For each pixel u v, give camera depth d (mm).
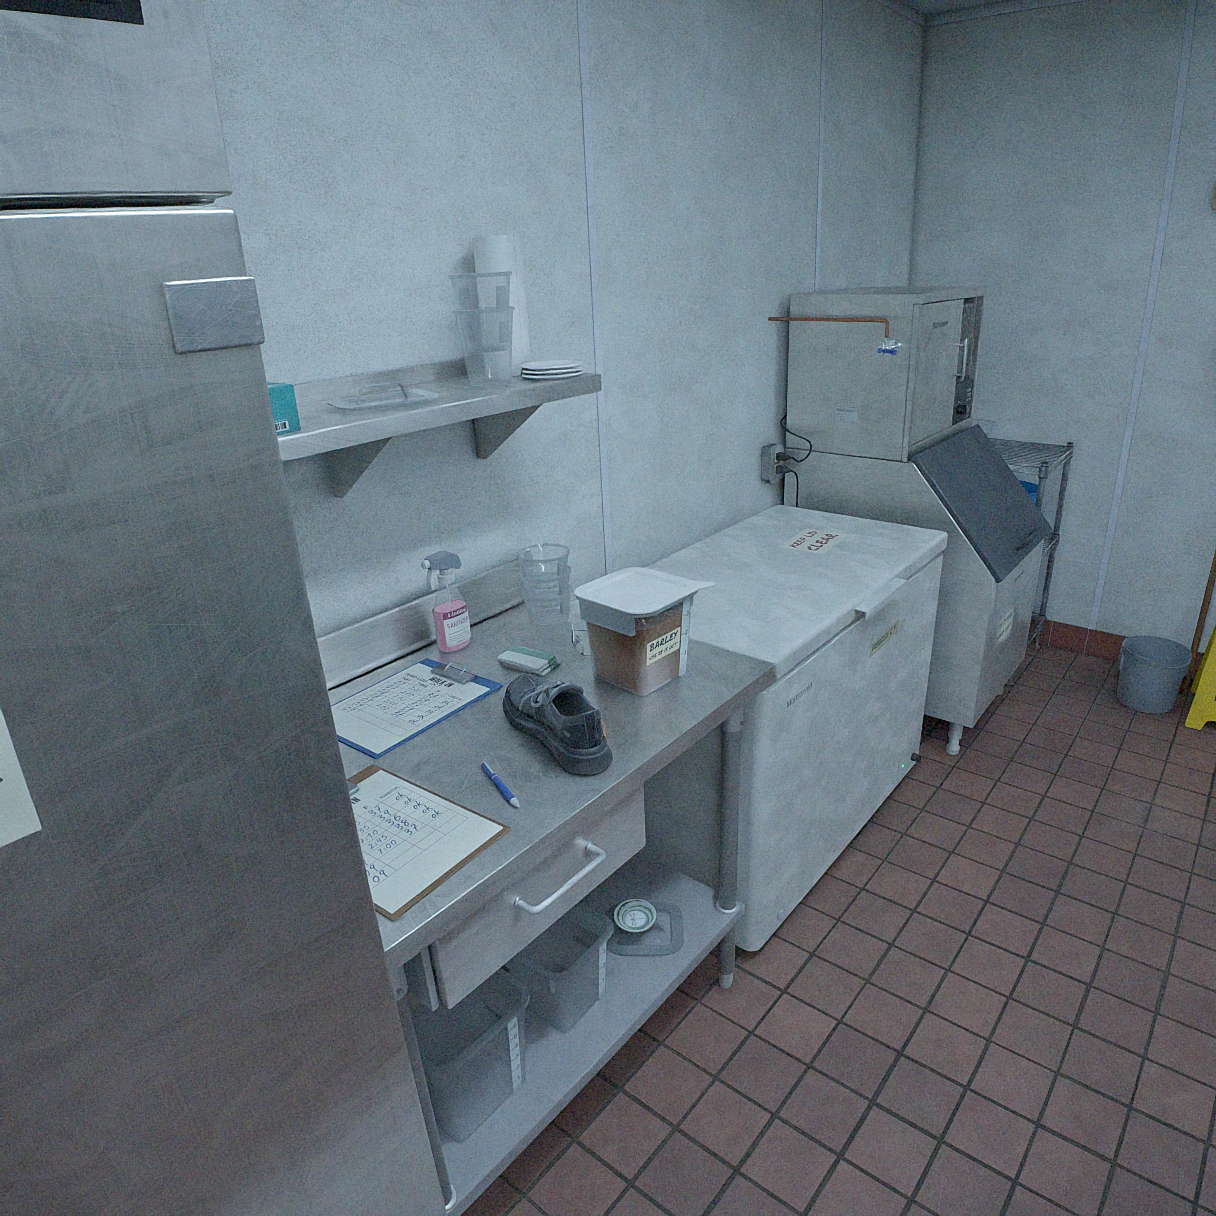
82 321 520
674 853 2124
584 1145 1655
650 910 1853
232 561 640
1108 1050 1773
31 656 541
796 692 1879
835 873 2379
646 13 1961
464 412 1440
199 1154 731
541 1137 1673
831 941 2138
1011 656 3034
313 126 1405
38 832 568
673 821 2085
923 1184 1534
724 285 2472
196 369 585
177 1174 716
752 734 1817
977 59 3066
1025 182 3113
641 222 2122
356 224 1515
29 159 478
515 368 1719
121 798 611
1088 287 3098
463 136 1648
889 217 3250
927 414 2679
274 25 1309
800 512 2752
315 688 726
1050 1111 1651
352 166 1480
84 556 554
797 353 2747
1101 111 2868
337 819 776
